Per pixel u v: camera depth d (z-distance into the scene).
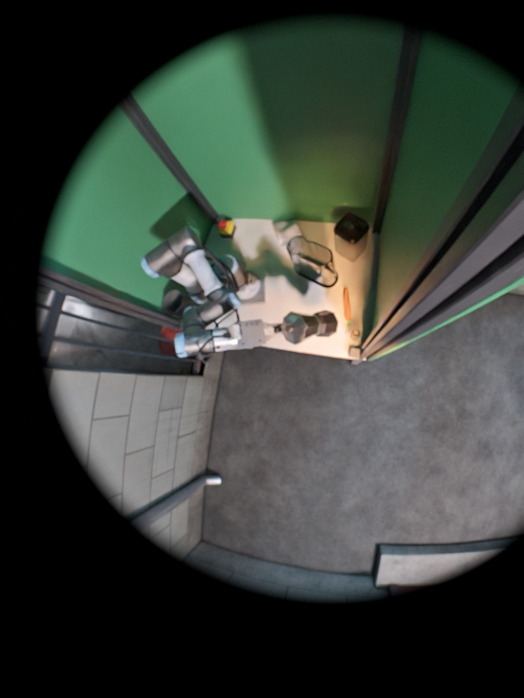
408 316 0.203
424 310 0.179
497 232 0.075
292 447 1.479
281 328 0.628
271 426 1.529
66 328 1.867
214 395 1.584
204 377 1.453
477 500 1.273
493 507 1.241
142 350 1.745
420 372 1.587
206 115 0.556
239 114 0.558
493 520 1.207
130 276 0.663
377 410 1.527
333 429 1.505
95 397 0.666
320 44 0.369
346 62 0.405
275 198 0.929
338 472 1.412
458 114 0.182
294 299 0.952
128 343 1.772
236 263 0.779
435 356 1.614
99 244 0.528
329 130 0.599
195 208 0.944
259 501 1.364
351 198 0.877
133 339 1.781
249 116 0.565
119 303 0.602
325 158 0.703
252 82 0.464
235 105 0.529
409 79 0.397
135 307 0.664
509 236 0.076
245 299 0.945
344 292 0.922
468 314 1.692
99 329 1.834
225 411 1.571
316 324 0.629
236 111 0.548
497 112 0.116
